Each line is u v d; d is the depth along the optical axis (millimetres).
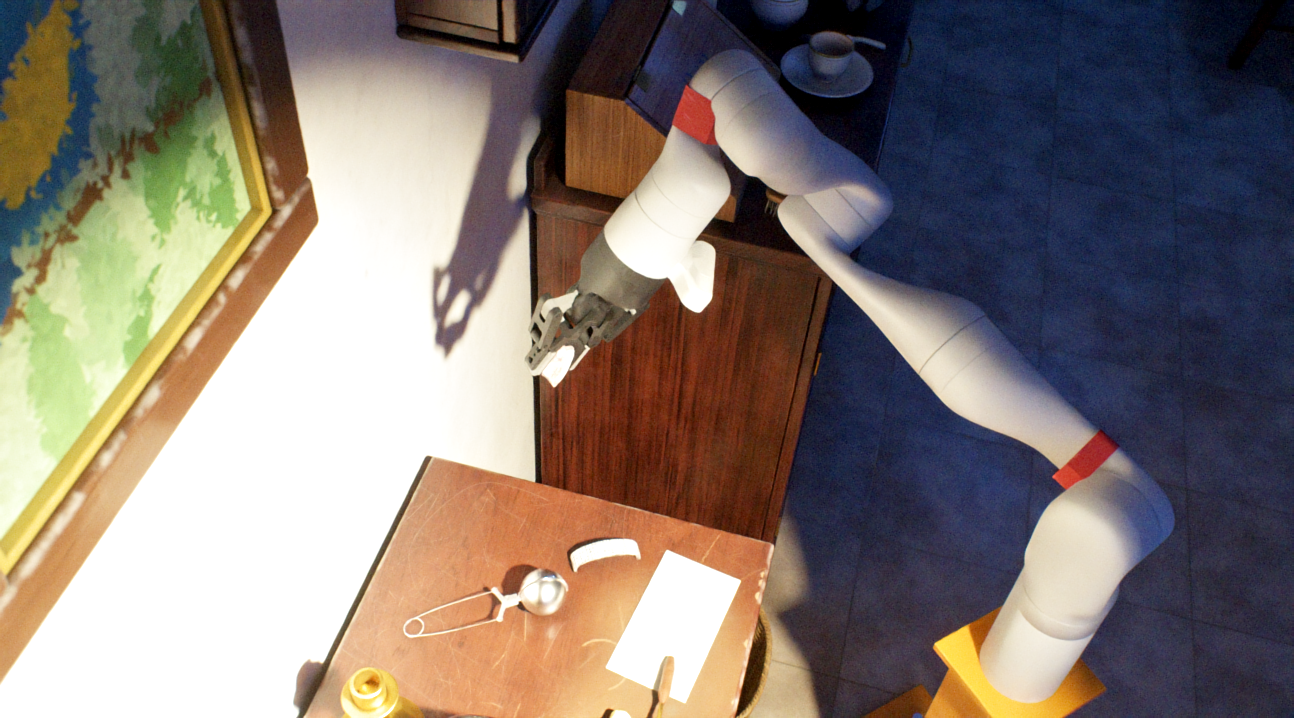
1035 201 2970
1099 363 2615
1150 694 2095
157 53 708
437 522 1370
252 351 944
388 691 1127
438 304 1369
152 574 871
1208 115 3251
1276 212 2992
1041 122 3189
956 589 2215
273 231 864
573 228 1624
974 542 2286
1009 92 3272
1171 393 2568
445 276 1370
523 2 1037
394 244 1190
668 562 1349
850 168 1176
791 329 1652
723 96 983
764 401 1774
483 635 1278
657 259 1066
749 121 971
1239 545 2315
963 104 3224
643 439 1917
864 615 2167
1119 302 2746
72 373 699
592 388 1859
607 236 1081
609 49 1536
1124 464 1150
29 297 646
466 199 1380
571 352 1183
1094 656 2138
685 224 1045
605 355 1795
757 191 1612
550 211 1593
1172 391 2572
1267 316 2742
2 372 638
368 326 1173
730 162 1553
